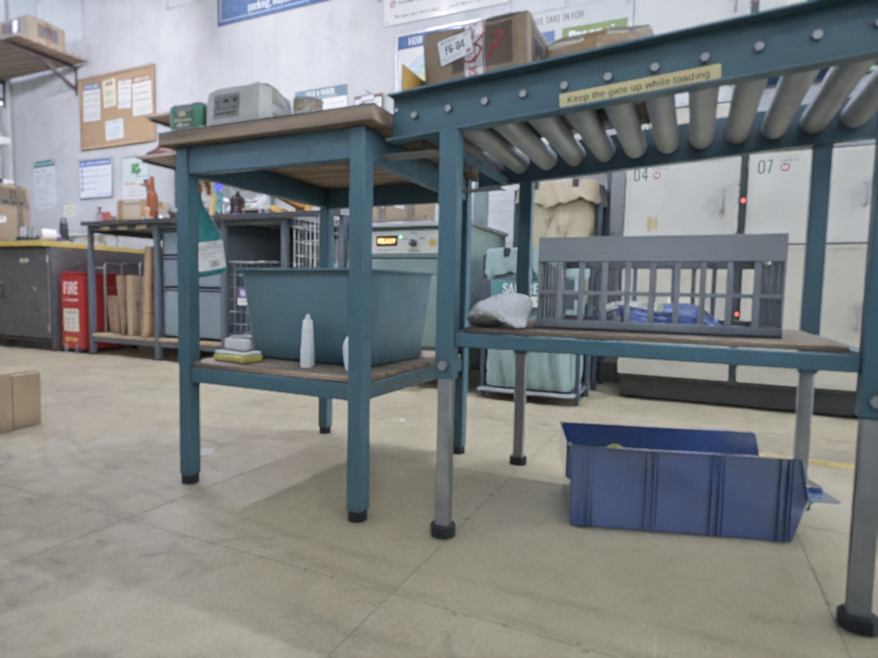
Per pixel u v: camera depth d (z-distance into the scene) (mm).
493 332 1013
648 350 873
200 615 778
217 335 3211
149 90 4296
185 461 1287
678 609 819
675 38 848
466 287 1538
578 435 1286
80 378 2711
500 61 1048
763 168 2194
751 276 2232
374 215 2662
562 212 2643
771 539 1057
